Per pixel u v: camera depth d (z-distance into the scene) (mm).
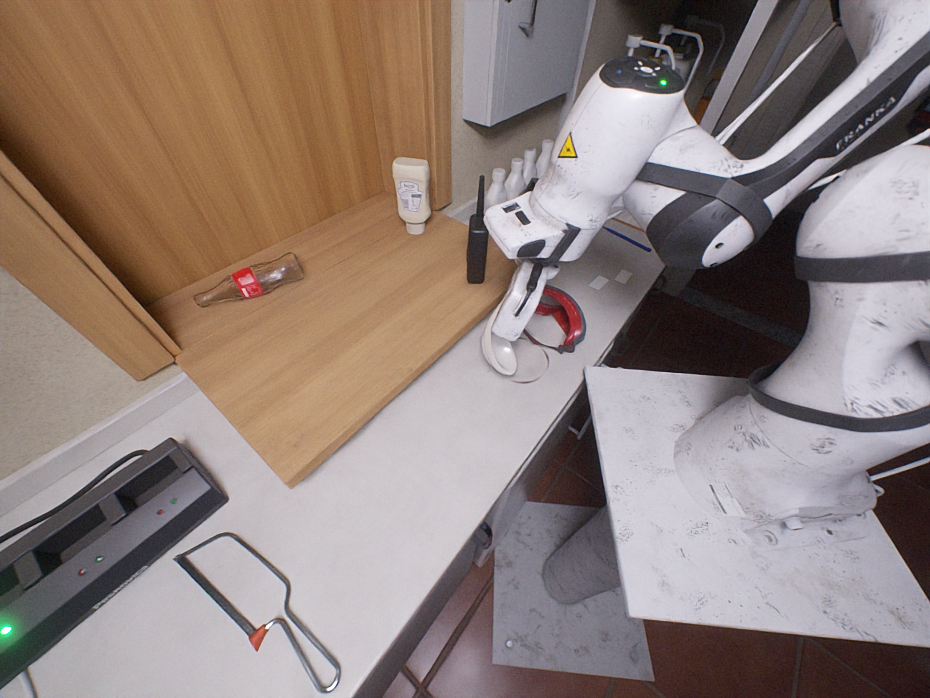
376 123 786
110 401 511
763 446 372
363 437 548
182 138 551
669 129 337
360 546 452
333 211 825
